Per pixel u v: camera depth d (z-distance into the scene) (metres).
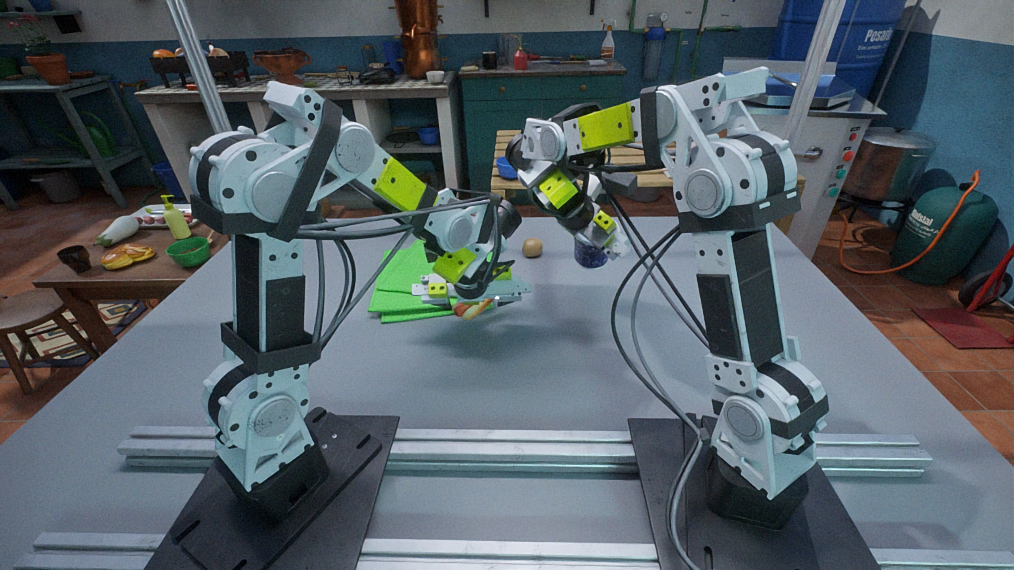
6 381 1.836
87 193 3.488
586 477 0.612
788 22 2.618
